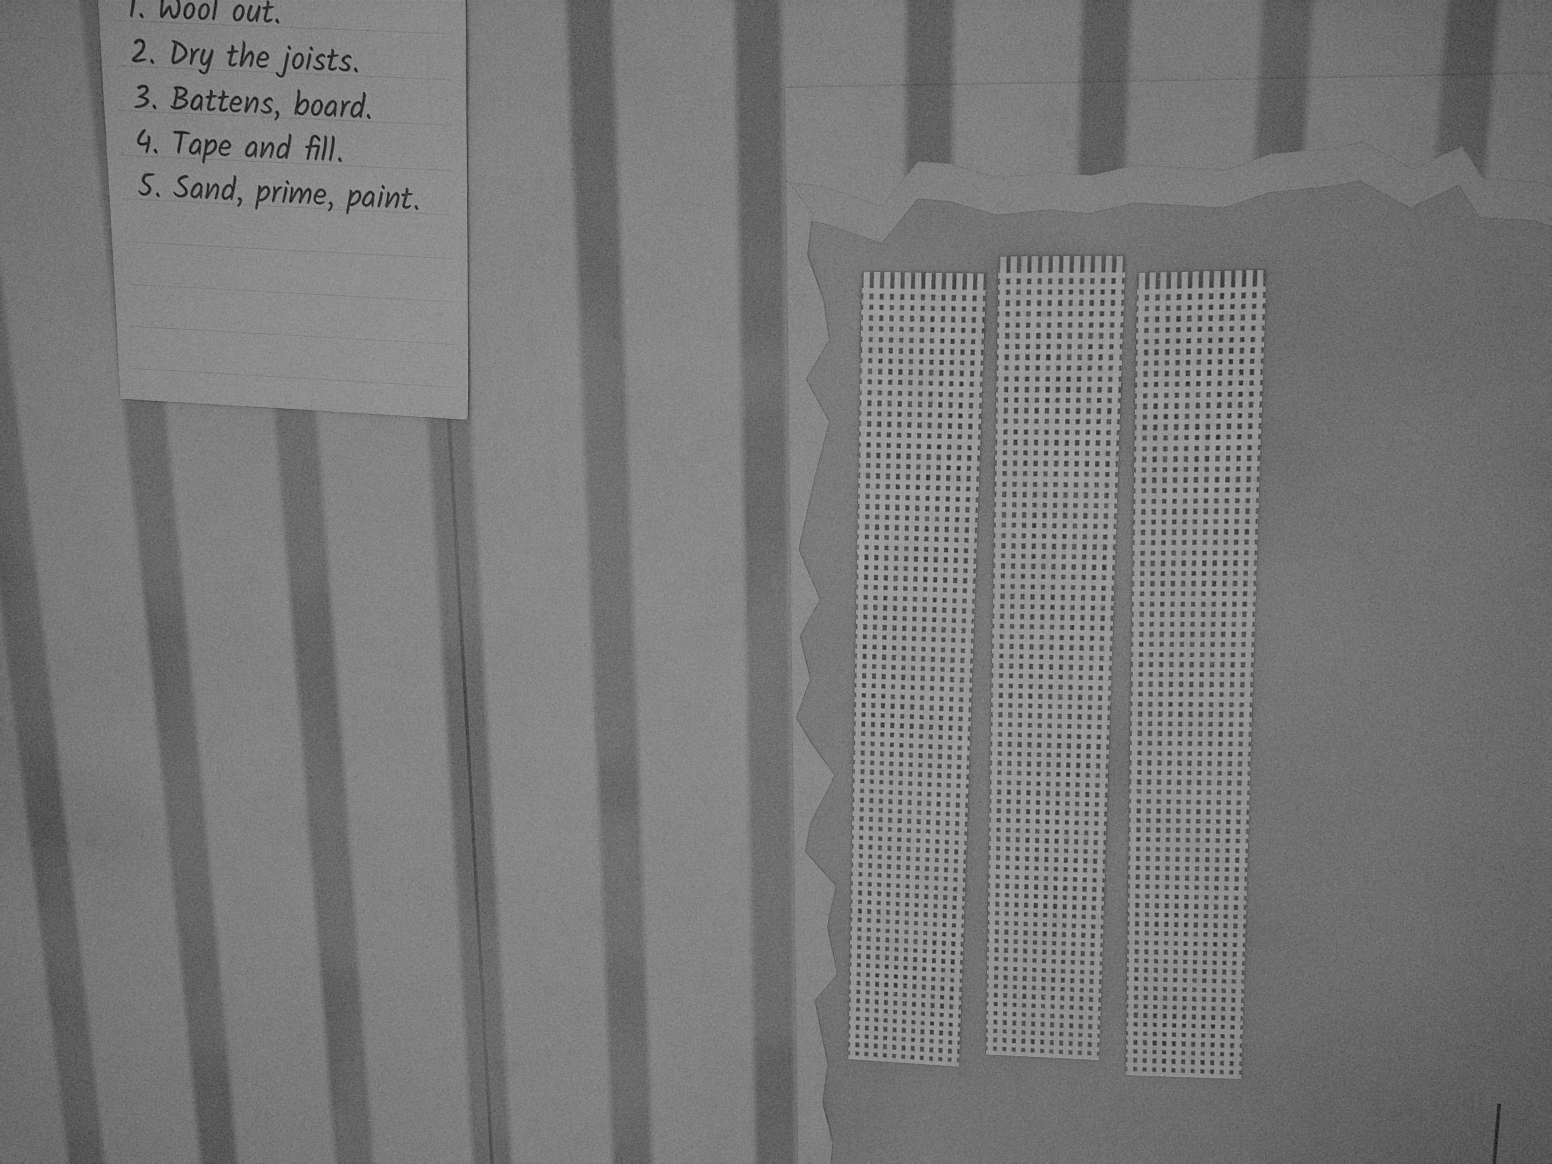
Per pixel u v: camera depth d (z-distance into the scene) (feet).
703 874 2.643
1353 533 2.408
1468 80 2.253
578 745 2.617
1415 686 2.448
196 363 2.541
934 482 2.456
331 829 2.697
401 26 2.392
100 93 2.466
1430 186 2.289
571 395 2.490
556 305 2.462
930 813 2.577
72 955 2.804
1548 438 2.348
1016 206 2.356
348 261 2.479
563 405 2.495
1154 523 2.437
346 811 2.687
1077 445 2.423
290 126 2.443
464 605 2.585
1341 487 2.395
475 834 2.671
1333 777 2.493
